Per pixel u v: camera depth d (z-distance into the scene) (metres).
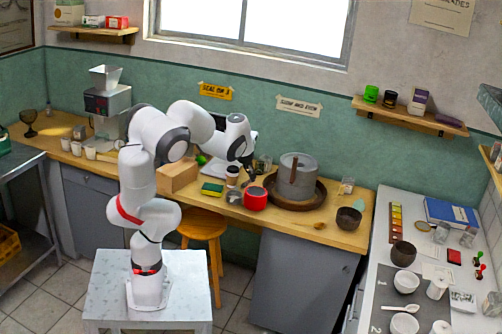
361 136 1.968
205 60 2.104
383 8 1.654
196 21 2.142
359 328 1.159
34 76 2.488
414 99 1.664
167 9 2.171
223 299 2.375
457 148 1.794
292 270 1.850
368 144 1.972
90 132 2.381
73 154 2.090
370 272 1.405
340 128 1.992
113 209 1.220
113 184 2.048
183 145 1.043
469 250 1.554
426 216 1.777
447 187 1.898
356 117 1.935
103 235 2.277
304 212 1.821
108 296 1.344
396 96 1.699
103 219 2.210
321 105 1.975
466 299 1.269
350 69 1.842
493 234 1.552
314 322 1.954
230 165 1.937
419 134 1.845
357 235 1.691
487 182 1.798
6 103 2.306
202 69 2.133
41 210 2.431
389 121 1.863
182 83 2.218
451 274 1.404
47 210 2.208
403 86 1.778
